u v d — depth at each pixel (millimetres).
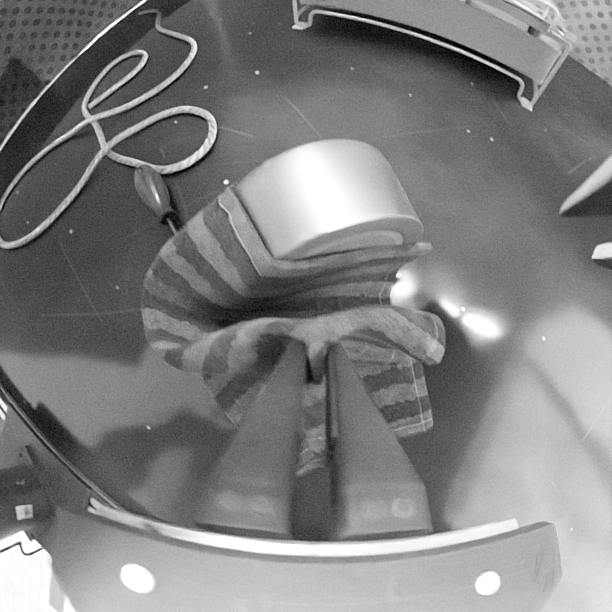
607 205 89
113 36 358
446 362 227
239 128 279
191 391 231
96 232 265
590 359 218
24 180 293
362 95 283
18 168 301
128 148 284
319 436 135
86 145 293
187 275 178
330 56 299
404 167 262
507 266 240
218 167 270
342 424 84
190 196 265
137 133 288
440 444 215
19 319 252
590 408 209
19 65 260
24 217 279
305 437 200
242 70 300
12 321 252
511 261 241
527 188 255
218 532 61
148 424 227
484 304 235
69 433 226
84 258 260
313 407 129
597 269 235
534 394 217
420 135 269
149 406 230
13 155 310
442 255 244
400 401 220
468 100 280
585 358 219
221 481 64
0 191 296
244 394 210
